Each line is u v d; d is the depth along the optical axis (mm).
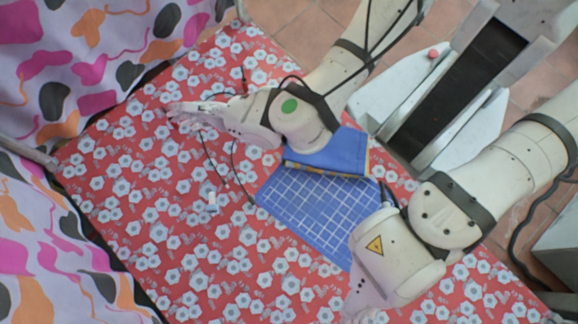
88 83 862
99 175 928
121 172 932
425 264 407
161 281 863
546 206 1676
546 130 454
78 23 744
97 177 927
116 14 798
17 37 666
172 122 919
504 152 452
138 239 888
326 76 620
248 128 643
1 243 543
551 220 1659
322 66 636
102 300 706
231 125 691
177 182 928
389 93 1391
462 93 1072
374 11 633
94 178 926
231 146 957
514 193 435
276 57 1032
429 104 1156
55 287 570
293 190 927
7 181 714
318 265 881
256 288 864
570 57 1894
